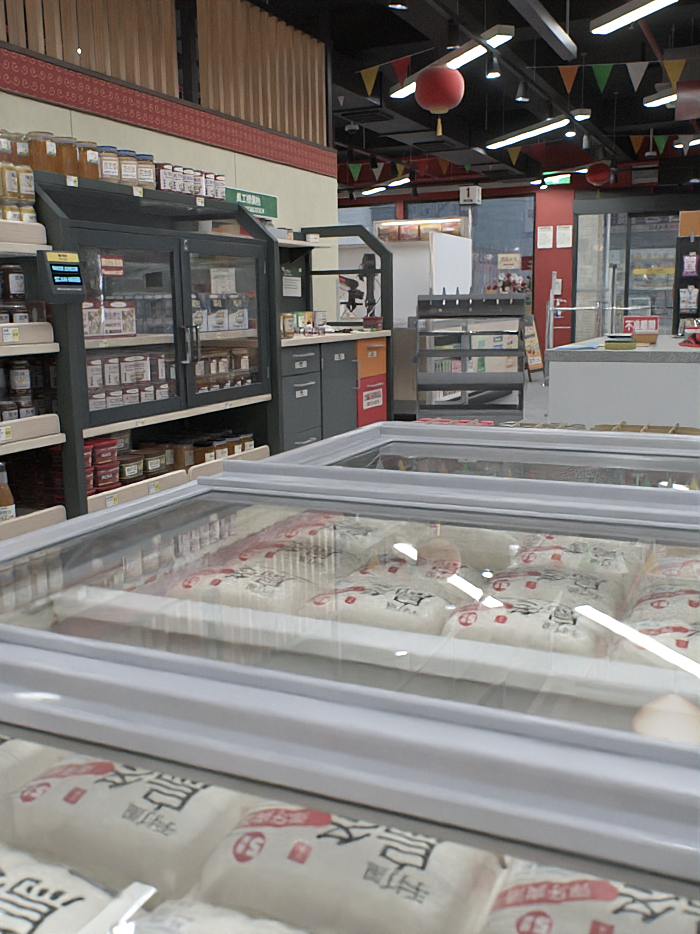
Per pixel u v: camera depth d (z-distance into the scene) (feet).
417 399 18.928
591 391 10.670
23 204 8.955
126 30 12.773
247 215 12.952
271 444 13.413
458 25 17.135
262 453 13.231
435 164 46.355
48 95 11.299
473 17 19.986
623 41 26.375
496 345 31.763
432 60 28.142
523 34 22.028
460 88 20.482
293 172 16.998
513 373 18.469
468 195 28.567
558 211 44.247
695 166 36.491
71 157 10.052
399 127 27.909
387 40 22.835
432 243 21.455
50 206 9.073
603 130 34.356
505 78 25.552
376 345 16.207
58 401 9.433
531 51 24.395
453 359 29.242
